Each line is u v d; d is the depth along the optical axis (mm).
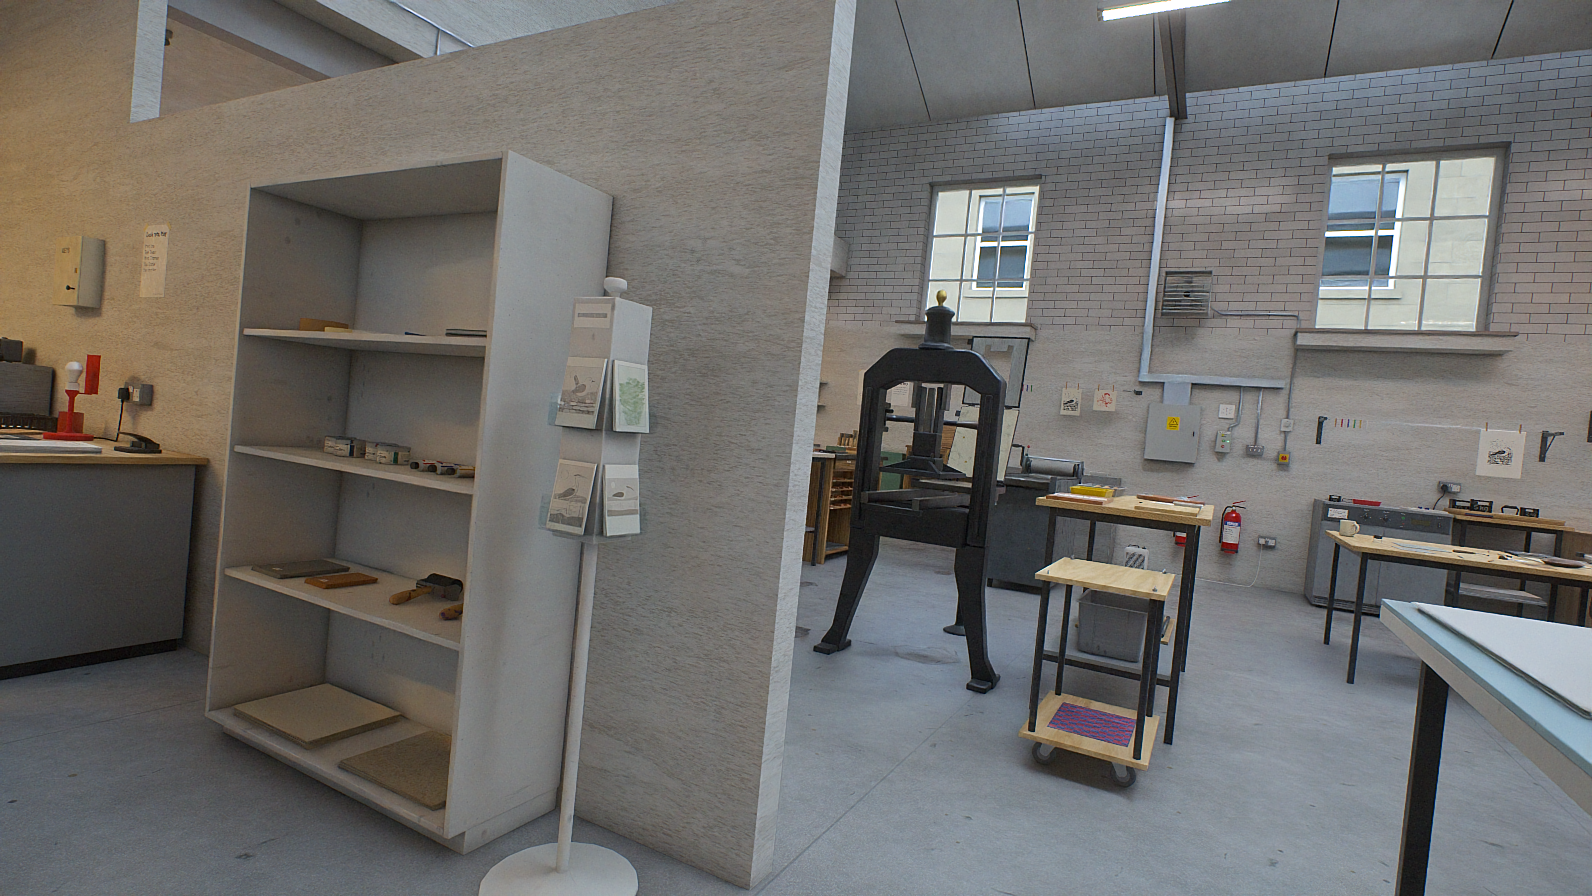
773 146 1807
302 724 2190
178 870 1659
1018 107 8576
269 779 2074
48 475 2580
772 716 1802
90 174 3528
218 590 2265
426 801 1861
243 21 3901
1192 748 2969
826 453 6250
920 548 7836
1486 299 6798
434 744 2169
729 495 1840
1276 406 7387
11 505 2508
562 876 1709
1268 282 7444
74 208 3599
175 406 3104
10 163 3975
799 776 2400
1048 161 8453
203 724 2360
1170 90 7295
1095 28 7543
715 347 1870
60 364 3627
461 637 1763
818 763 2508
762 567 1791
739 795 1805
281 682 2446
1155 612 2466
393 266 2448
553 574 1973
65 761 2064
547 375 1892
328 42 4264
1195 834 2272
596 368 1625
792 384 1766
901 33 8241
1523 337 6554
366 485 2485
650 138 1982
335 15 4102
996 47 8040
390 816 1943
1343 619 6110
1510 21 6410
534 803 1997
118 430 3198
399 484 2406
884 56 8548
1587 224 6383
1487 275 6799
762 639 1786
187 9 3695
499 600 1830
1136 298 7996
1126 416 8012
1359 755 3070
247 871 1679
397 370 2425
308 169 2705
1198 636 4972
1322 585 6515
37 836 1730
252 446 2274
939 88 8682
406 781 1947
